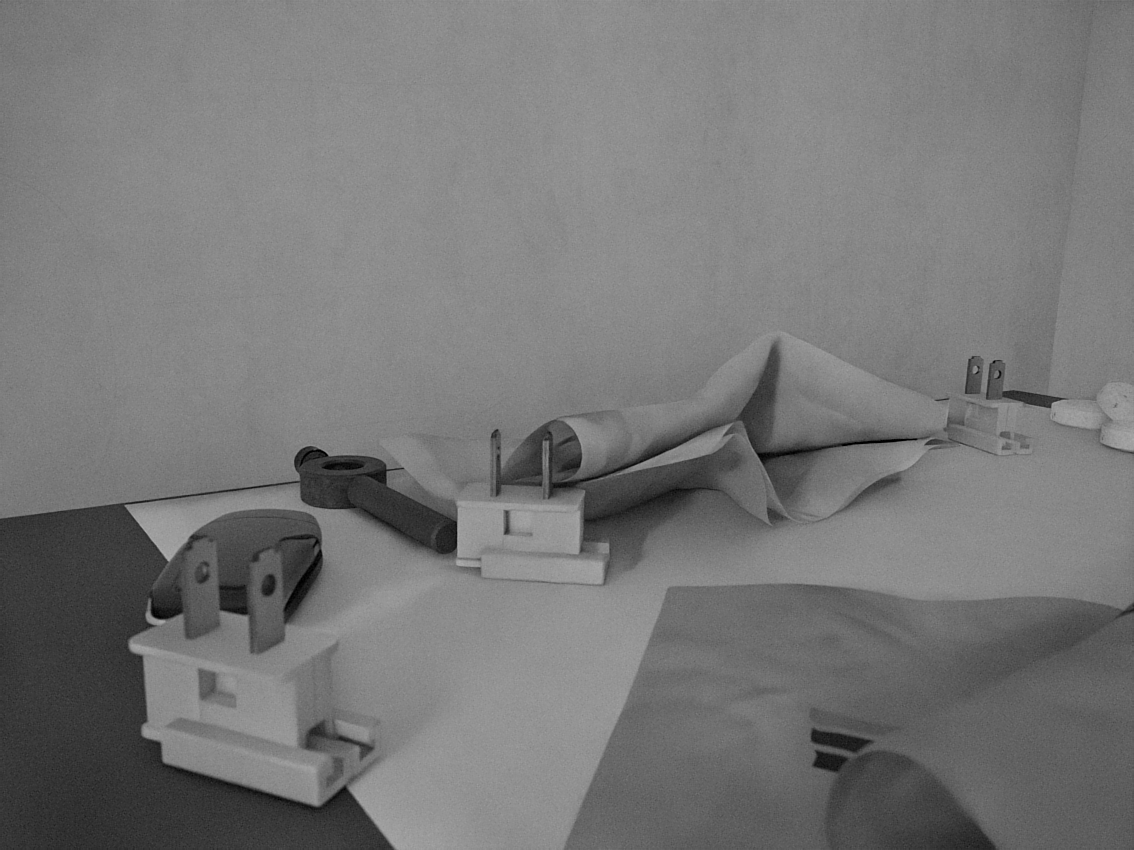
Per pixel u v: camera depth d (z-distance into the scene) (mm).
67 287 391
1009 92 700
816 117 600
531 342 515
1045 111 728
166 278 411
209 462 434
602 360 543
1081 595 284
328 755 180
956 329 714
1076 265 766
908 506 371
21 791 181
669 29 529
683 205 555
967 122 680
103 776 182
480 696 216
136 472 417
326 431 461
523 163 494
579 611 264
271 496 365
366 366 467
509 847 164
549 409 529
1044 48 714
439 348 486
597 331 537
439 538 300
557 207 510
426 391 486
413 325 476
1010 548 324
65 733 197
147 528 325
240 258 426
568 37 496
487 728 202
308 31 425
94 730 198
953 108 670
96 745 193
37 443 395
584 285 528
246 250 427
